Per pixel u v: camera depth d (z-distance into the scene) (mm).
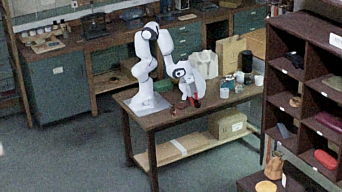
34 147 4966
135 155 4464
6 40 5140
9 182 4467
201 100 4168
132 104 4068
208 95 4241
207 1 6103
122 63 5768
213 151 4822
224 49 4433
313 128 2428
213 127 4649
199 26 5690
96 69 5907
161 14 5530
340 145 2283
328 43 2205
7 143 5041
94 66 5877
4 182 4467
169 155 4381
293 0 2688
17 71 4994
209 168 4586
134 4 5769
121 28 5379
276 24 2437
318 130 2405
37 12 5246
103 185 4409
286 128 2833
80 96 5272
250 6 5904
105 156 4801
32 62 4833
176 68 3884
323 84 2360
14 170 4628
